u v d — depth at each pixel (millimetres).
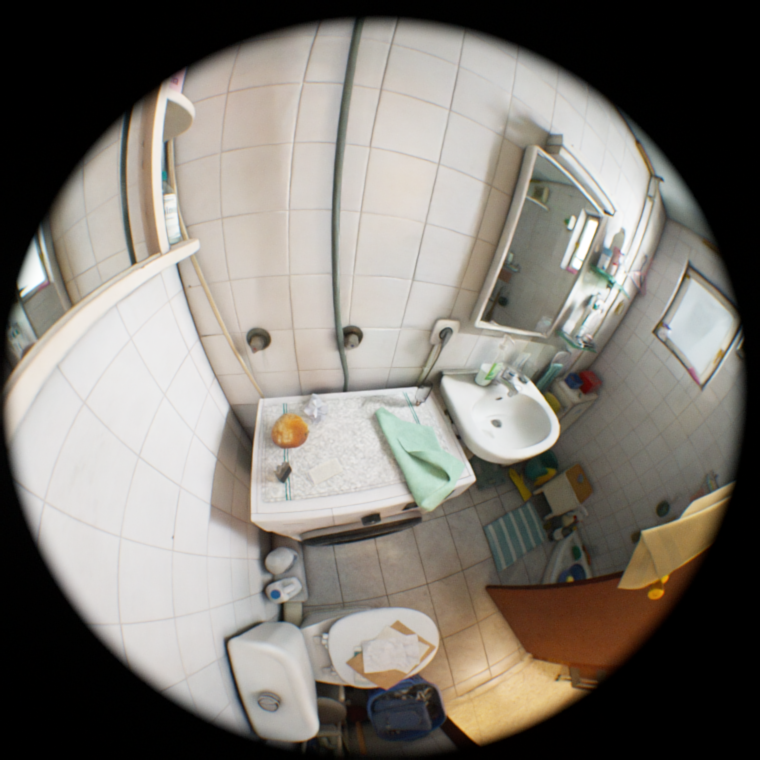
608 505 795
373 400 681
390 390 730
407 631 459
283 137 195
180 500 314
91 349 124
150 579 135
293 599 670
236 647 194
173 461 324
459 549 1047
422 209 364
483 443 574
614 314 708
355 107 170
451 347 698
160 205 107
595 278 527
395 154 263
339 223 334
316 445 543
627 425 760
